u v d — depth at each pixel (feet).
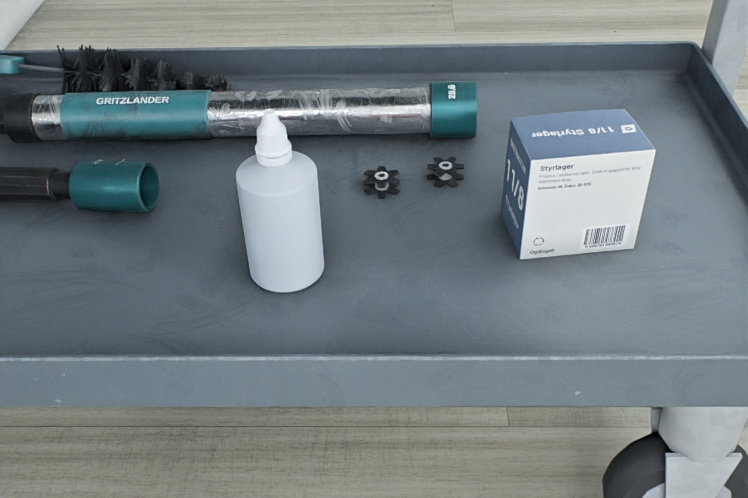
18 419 2.256
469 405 1.447
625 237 1.700
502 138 2.070
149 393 1.444
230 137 2.107
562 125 1.650
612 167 1.584
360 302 1.619
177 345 1.540
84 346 1.544
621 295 1.615
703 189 1.881
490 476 2.076
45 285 1.681
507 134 2.084
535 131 1.634
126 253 1.754
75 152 2.070
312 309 1.607
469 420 2.214
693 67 2.251
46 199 1.858
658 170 1.944
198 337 1.555
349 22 4.192
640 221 1.795
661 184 1.900
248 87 2.310
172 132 2.043
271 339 1.546
